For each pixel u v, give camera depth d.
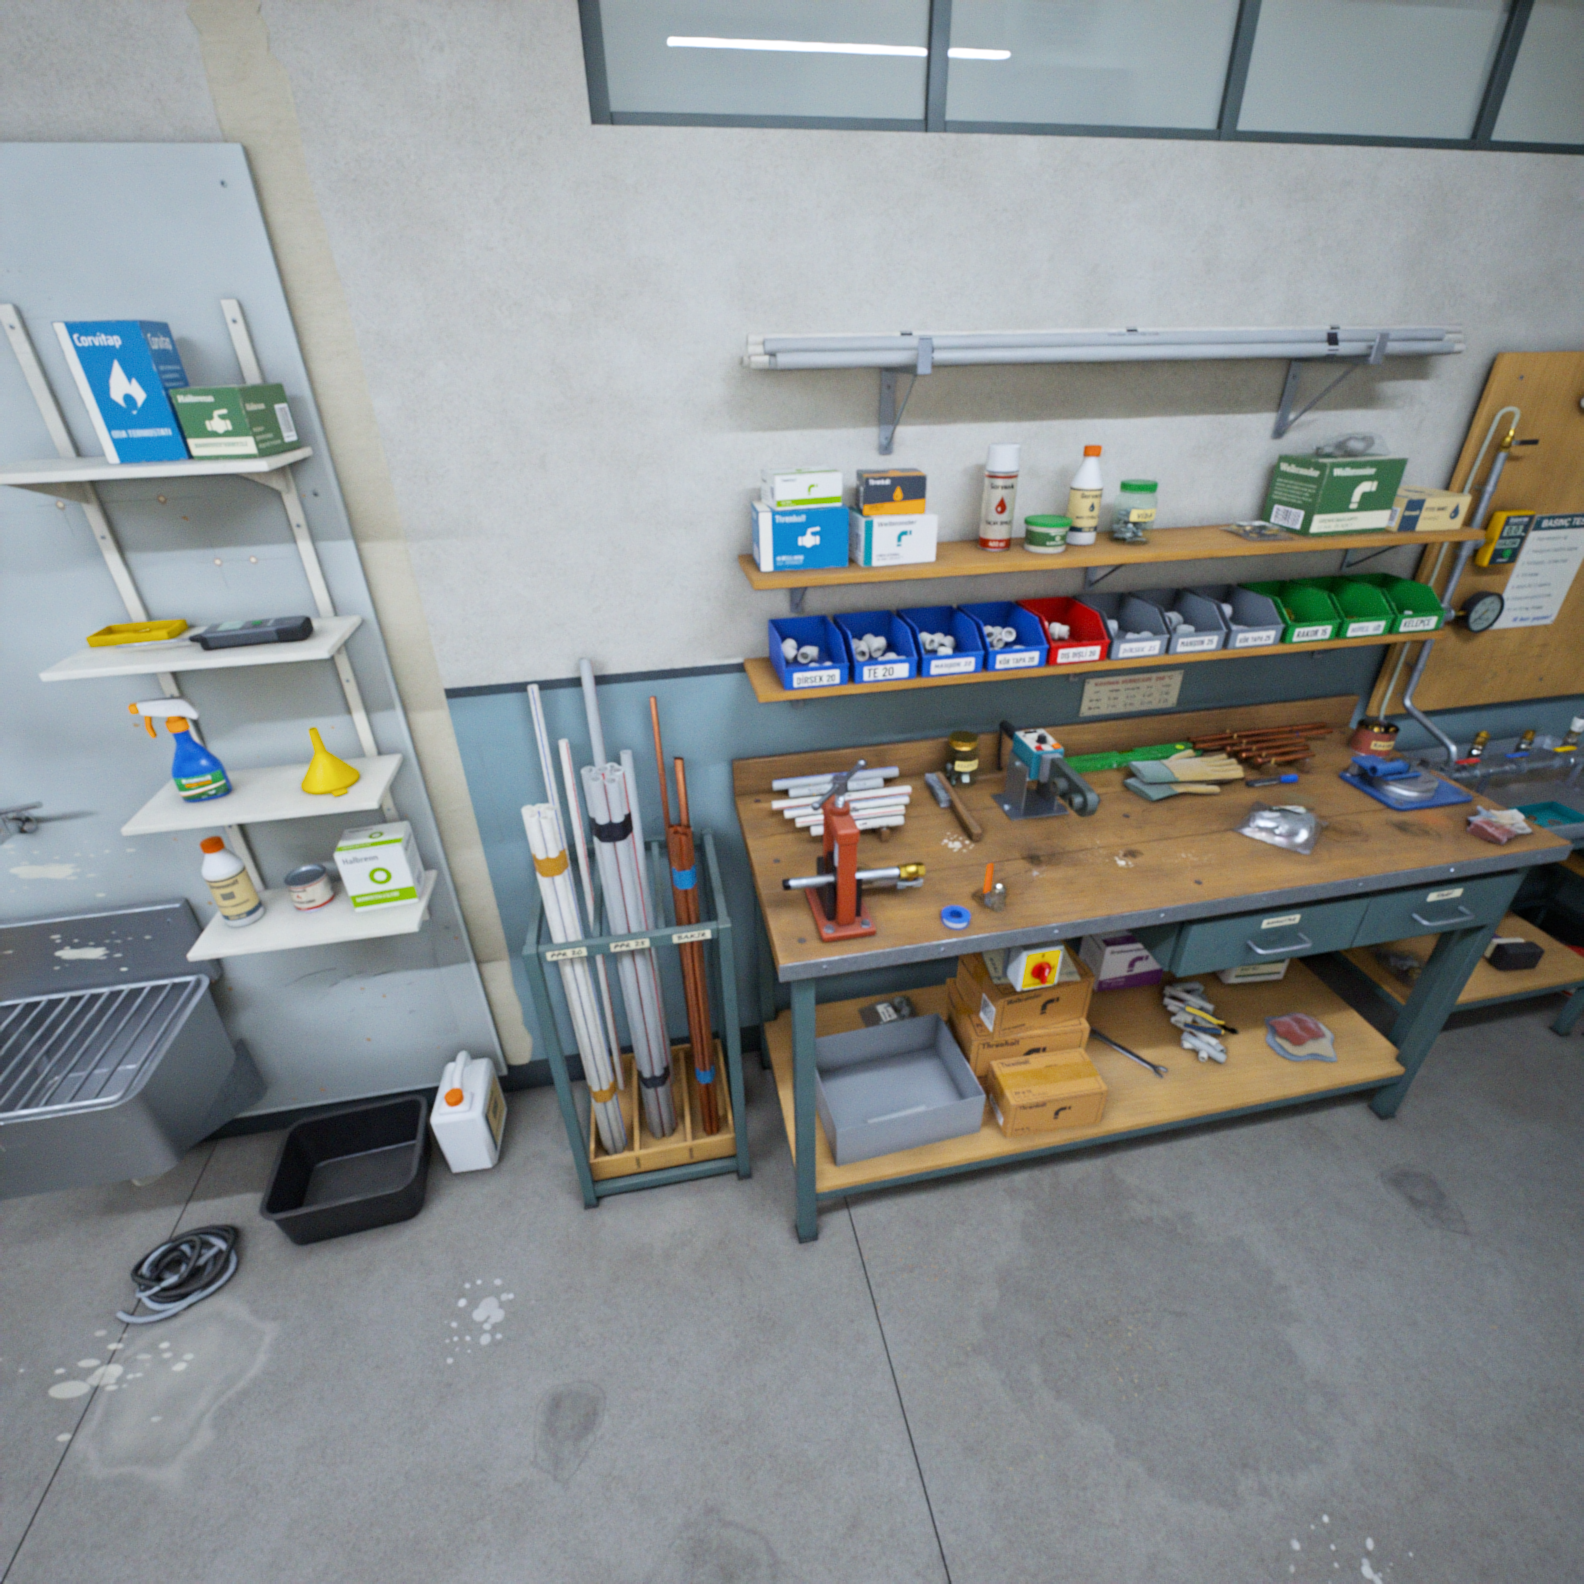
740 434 1.508
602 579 1.590
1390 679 2.068
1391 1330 1.646
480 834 1.815
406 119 1.196
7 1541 1.384
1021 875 1.572
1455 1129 2.061
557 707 1.702
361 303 1.296
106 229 1.176
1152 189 1.439
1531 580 1.997
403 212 1.250
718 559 1.615
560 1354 1.641
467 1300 1.738
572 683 1.683
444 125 1.208
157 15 1.091
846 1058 2.030
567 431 1.448
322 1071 2.039
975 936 1.418
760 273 1.386
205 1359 1.640
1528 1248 1.787
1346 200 1.512
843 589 1.698
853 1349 1.640
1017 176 1.389
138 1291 1.733
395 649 1.575
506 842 1.838
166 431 1.191
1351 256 1.565
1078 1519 1.392
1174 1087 1.973
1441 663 2.076
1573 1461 1.443
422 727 1.664
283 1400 1.574
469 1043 2.089
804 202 1.347
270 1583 1.335
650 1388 1.584
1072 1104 1.832
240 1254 1.834
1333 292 1.592
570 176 1.269
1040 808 1.786
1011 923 1.444
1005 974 1.595
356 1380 1.603
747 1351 1.640
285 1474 1.468
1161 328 1.497
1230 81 1.448
